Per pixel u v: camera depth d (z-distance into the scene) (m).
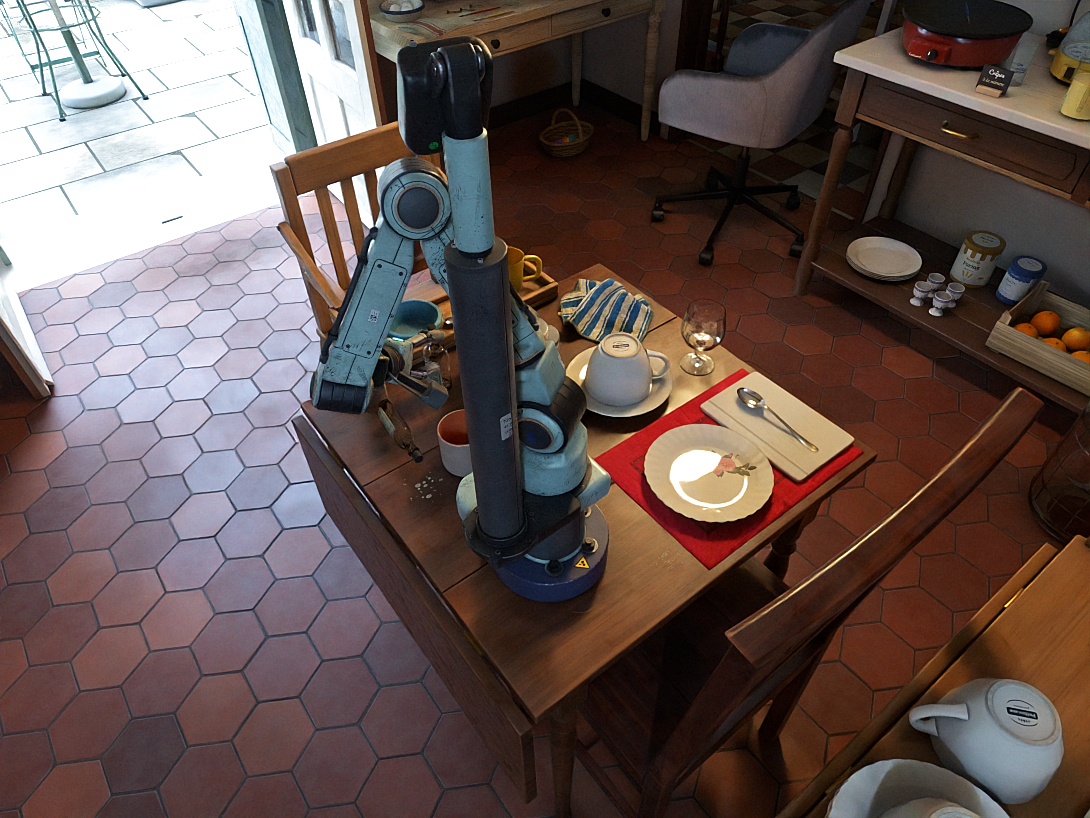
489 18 2.728
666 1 3.260
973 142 1.980
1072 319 2.271
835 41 2.364
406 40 2.604
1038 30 2.190
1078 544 0.975
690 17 3.214
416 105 0.518
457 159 0.523
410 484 1.161
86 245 3.059
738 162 2.879
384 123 2.594
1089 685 0.841
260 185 3.391
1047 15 2.156
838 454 1.183
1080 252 2.366
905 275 2.476
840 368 2.432
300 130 3.485
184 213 3.226
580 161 3.500
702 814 1.495
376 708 1.663
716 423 1.238
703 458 1.177
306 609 1.844
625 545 1.072
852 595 0.669
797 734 1.602
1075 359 2.072
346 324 0.727
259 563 1.943
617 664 1.235
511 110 3.770
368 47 2.408
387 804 1.520
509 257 1.478
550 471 0.863
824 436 1.200
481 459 0.746
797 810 0.773
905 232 2.728
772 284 2.771
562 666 0.943
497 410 0.693
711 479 1.146
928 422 2.251
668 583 1.026
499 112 3.731
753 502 1.099
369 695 1.684
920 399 2.322
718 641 1.261
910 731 0.809
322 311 1.672
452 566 1.053
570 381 0.848
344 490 1.185
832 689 1.671
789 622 0.646
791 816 0.769
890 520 0.720
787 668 1.224
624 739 1.148
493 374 0.660
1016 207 2.462
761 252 2.924
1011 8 2.052
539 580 0.979
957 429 2.228
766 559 1.395
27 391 2.438
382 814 1.507
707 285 2.775
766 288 2.754
